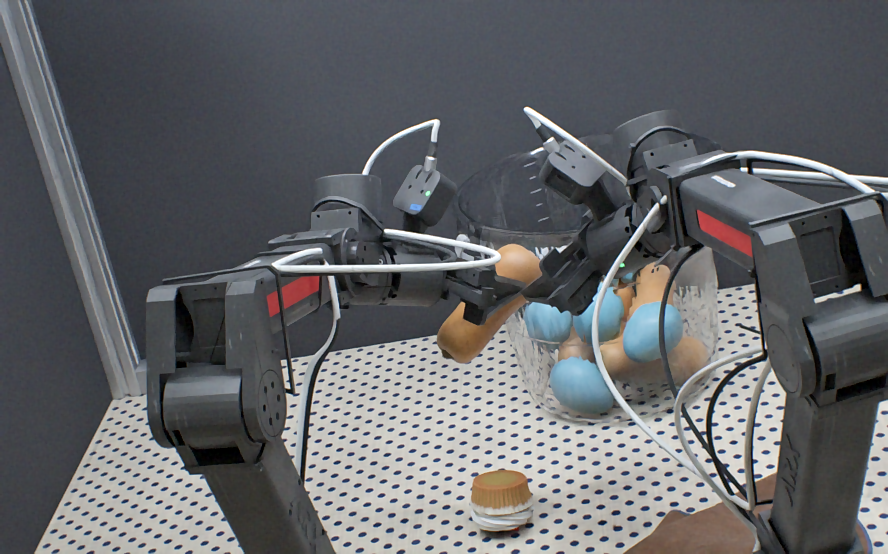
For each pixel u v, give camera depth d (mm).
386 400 1884
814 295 1029
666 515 1516
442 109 1908
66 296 1935
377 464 1740
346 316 2026
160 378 1104
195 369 1094
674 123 1305
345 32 1874
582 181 1329
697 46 1864
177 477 1805
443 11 1859
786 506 1151
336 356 2032
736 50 1864
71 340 1927
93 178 1961
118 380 2032
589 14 1854
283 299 1099
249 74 1899
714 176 1189
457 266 1152
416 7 1858
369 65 1889
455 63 1884
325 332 2036
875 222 1011
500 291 1455
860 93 1880
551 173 1339
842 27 1848
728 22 1851
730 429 1658
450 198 1405
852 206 1015
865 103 1885
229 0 1863
